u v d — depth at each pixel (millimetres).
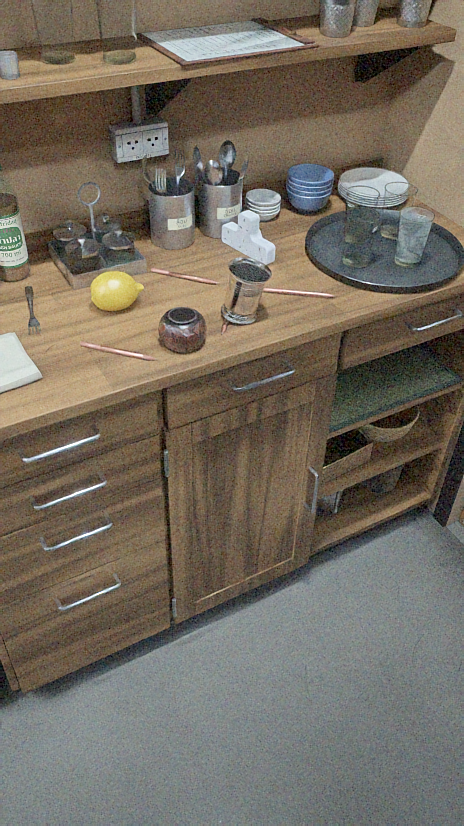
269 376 1402
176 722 1692
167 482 1448
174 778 1597
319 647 1850
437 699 1754
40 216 1539
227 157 1600
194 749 1646
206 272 1507
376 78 1753
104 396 1202
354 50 1421
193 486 1502
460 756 1653
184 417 1352
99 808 1546
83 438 1256
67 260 1481
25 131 1416
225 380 1347
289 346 1356
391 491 2135
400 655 1840
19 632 1499
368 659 1829
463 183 1684
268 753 1645
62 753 1631
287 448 1587
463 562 2067
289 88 1651
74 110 1439
